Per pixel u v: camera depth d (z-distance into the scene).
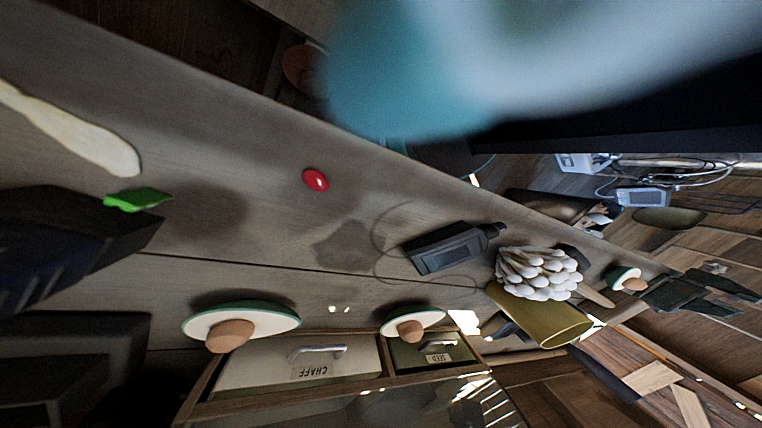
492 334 0.367
